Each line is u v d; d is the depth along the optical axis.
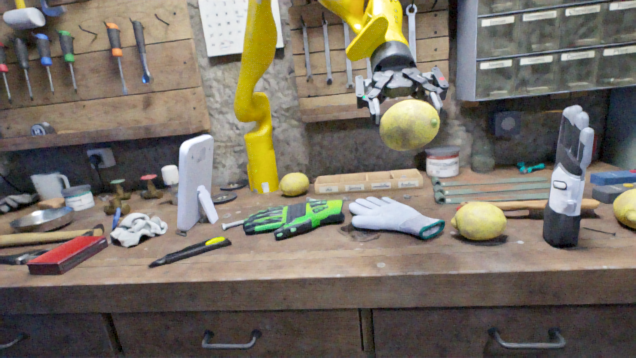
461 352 0.571
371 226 0.681
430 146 1.059
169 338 0.634
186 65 1.065
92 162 1.179
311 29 0.993
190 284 0.577
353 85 1.015
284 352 0.613
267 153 1.018
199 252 0.667
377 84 0.486
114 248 0.744
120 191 1.132
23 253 0.739
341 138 1.130
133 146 1.225
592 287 0.497
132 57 1.077
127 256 0.695
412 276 0.525
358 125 1.116
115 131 1.062
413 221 0.649
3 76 1.092
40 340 0.673
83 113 1.152
